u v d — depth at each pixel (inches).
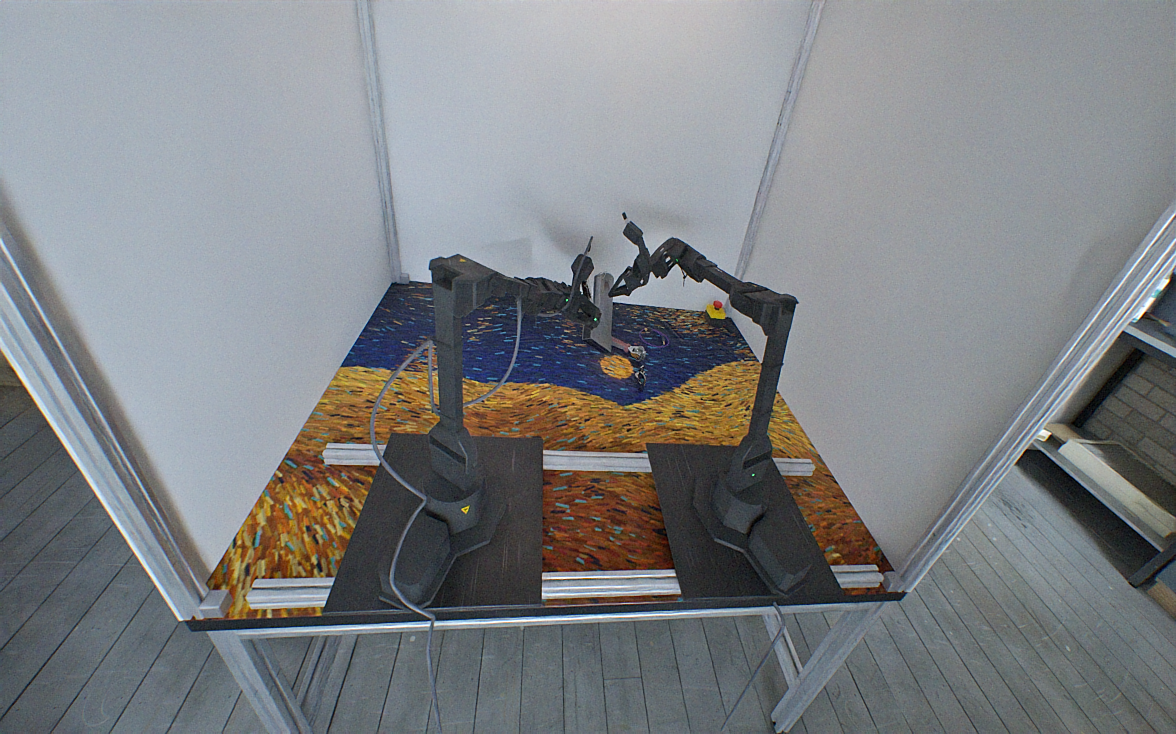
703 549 35.39
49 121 18.17
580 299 41.72
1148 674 67.77
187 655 48.62
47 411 18.62
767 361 32.56
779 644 52.27
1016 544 84.50
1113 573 83.07
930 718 57.18
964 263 33.91
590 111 56.07
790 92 57.03
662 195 62.75
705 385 56.46
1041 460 108.52
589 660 55.41
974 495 31.31
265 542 31.18
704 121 58.49
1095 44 26.46
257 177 31.74
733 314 72.63
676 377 56.72
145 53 22.39
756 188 64.07
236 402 30.60
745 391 57.02
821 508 43.25
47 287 18.39
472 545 31.76
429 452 38.16
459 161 56.98
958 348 34.07
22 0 17.04
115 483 20.92
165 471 24.85
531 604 29.61
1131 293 23.55
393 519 32.66
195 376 26.75
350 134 46.83
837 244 48.32
